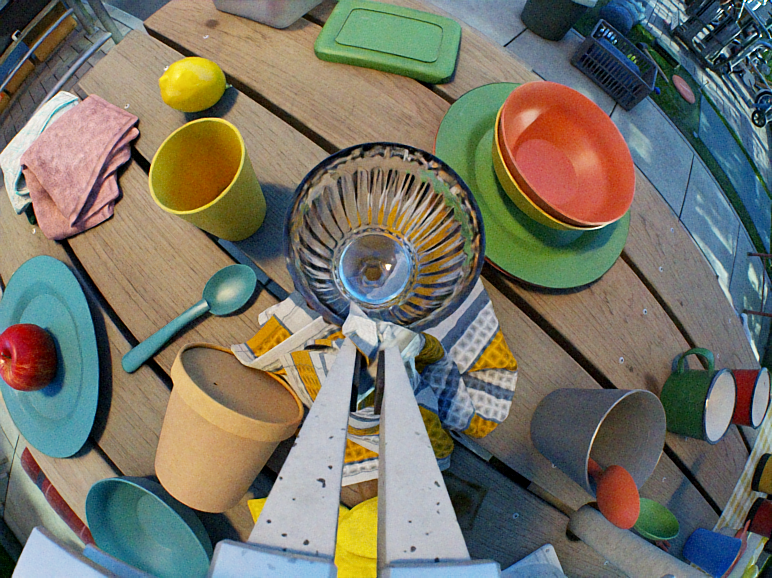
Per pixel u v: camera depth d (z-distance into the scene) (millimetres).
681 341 326
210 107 304
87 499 186
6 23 506
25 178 221
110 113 266
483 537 274
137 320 269
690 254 345
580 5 1011
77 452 238
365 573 248
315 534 52
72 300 247
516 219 307
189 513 218
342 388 94
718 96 1551
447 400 259
